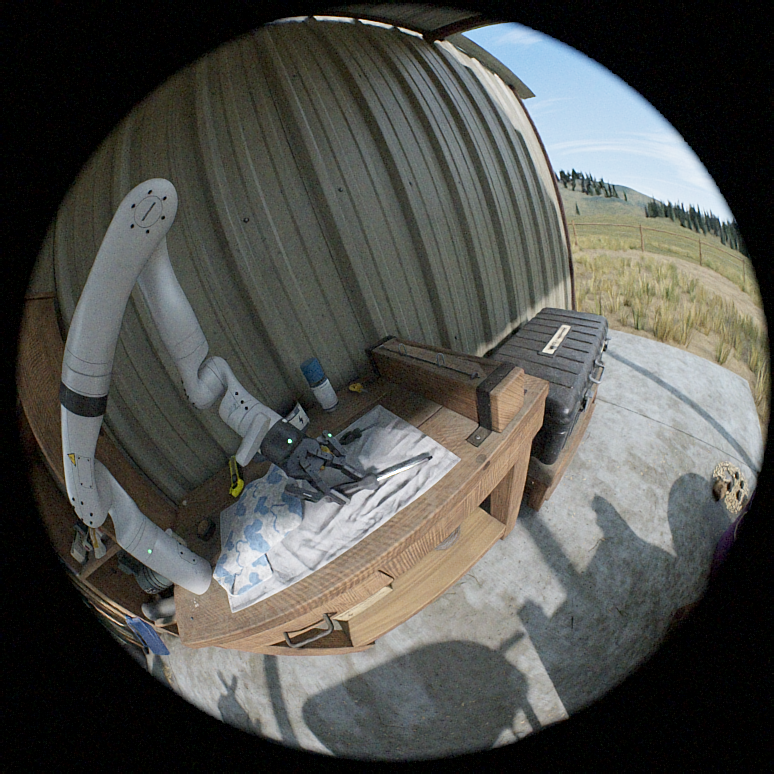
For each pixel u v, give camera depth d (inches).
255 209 17.44
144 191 3.00
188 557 8.98
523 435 16.70
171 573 6.77
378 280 28.68
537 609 19.34
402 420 19.72
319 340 26.45
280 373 24.91
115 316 4.71
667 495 18.87
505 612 21.40
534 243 49.00
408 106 20.10
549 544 28.17
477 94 24.23
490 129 28.94
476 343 43.34
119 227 2.88
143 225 3.99
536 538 30.34
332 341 27.61
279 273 21.55
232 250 17.05
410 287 31.49
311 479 13.94
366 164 21.85
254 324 21.72
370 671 16.75
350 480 15.81
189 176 11.04
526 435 17.21
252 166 14.94
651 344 51.75
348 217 23.72
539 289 55.66
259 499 14.47
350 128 18.31
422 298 33.43
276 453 12.58
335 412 24.25
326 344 27.28
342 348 28.62
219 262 17.49
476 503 15.27
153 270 6.89
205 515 15.65
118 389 12.87
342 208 22.90
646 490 23.55
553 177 50.19
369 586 11.13
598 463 35.33
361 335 29.61
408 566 12.84
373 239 26.28
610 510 26.21
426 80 17.80
